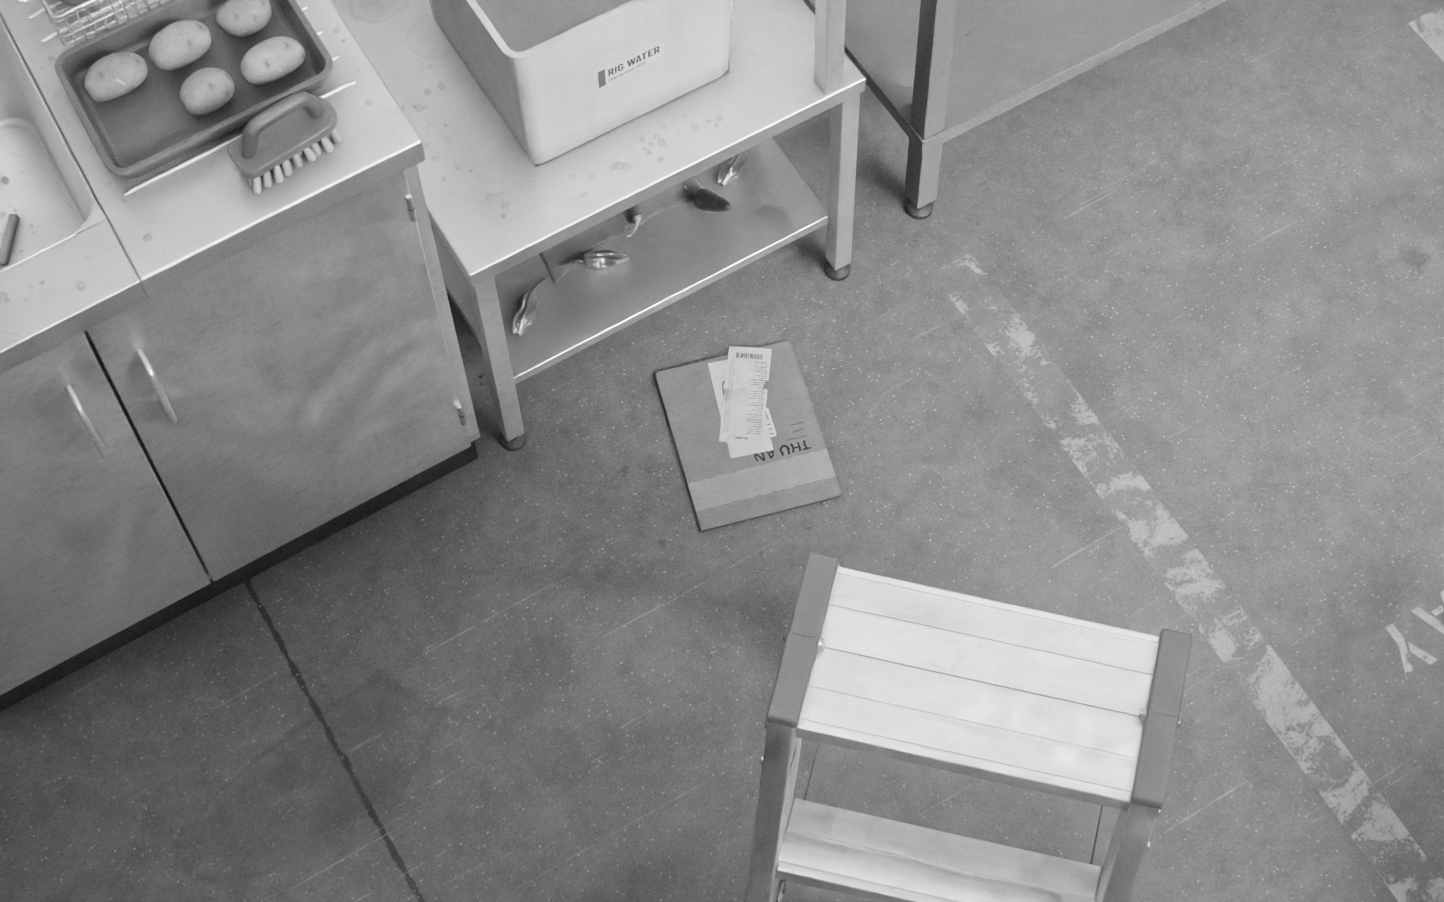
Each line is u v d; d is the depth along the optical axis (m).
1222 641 3.216
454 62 3.112
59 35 2.609
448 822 3.115
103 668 3.235
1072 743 2.351
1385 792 3.101
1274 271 3.511
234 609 3.275
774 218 3.396
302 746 3.172
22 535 2.785
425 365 2.990
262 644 3.248
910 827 2.544
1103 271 3.517
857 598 2.435
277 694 3.211
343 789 3.141
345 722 3.189
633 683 3.208
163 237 2.503
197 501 2.948
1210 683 3.186
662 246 3.377
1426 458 3.349
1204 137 3.636
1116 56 3.718
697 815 3.113
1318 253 3.526
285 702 3.205
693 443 3.380
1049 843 3.081
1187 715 3.164
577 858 3.087
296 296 2.708
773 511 3.324
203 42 2.583
